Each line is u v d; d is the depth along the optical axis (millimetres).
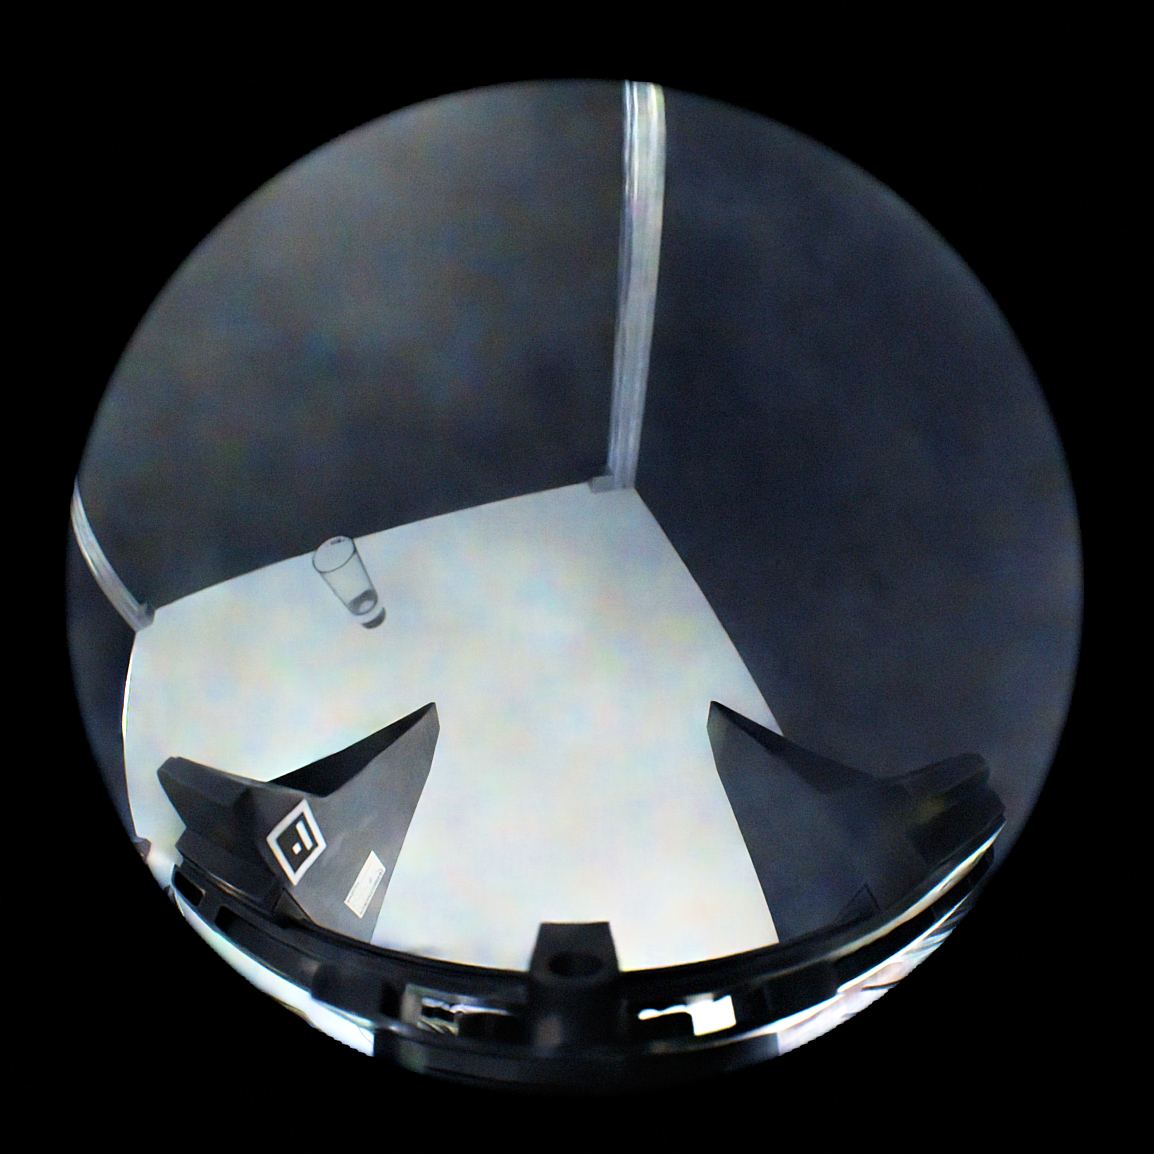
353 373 446
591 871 366
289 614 557
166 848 272
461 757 442
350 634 539
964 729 196
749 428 388
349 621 552
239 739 425
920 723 245
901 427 215
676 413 518
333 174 206
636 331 494
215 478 453
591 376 573
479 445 608
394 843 86
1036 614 127
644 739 458
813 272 225
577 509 692
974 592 185
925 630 235
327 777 71
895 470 233
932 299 135
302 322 360
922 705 243
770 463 374
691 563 599
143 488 378
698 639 540
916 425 201
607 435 671
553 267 424
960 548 192
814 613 366
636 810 407
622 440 639
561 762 442
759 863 82
